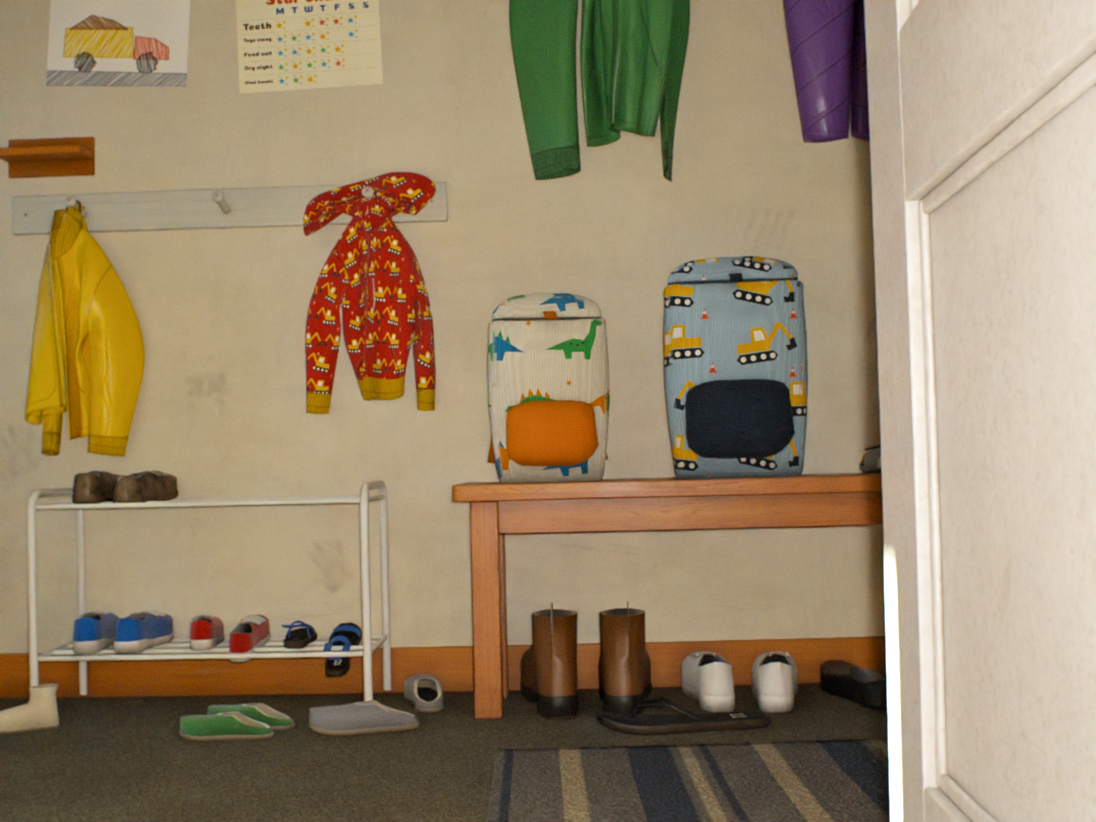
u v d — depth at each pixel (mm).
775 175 2601
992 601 743
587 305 2362
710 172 2603
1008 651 714
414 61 2623
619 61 2513
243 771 1926
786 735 2088
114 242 2623
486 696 2288
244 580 2594
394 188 2525
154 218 2605
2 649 2599
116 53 2635
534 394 2340
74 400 2543
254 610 2592
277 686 2574
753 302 2337
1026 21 611
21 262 2625
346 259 2521
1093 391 577
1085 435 588
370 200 2547
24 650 2598
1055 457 630
